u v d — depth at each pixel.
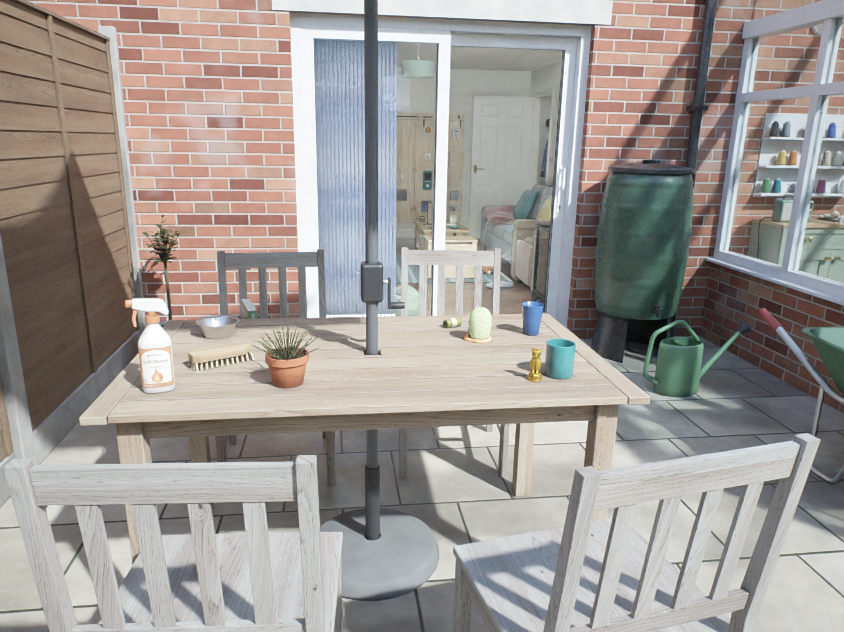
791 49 4.265
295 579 1.395
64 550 2.173
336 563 1.450
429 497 2.537
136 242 4.012
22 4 2.687
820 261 4.331
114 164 3.760
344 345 2.041
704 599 1.182
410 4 3.878
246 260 2.757
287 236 4.162
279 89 3.916
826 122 4.424
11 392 2.463
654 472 0.991
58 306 2.980
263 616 1.093
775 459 1.068
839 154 4.434
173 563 1.439
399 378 1.769
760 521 2.416
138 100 3.830
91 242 3.394
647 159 4.339
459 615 1.528
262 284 2.788
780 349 3.887
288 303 4.283
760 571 1.177
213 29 3.780
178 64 3.806
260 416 1.547
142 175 3.946
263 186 4.058
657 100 4.239
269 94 3.916
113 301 3.704
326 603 1.324
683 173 3.811
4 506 2.423
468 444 2.987
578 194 4.394
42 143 2.842
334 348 2.012
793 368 3.779
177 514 2.392
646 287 3.954
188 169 3.972
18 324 2.596
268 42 3.838
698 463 1.013
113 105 3.736
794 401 3.563
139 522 1.000
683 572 1.122
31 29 2.761
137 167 3.930
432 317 2.383
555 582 1.044
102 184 3.563
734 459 1.036
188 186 3.999
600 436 1.741
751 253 4.563
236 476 0.973
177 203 4.018
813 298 3.609
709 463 1.021
